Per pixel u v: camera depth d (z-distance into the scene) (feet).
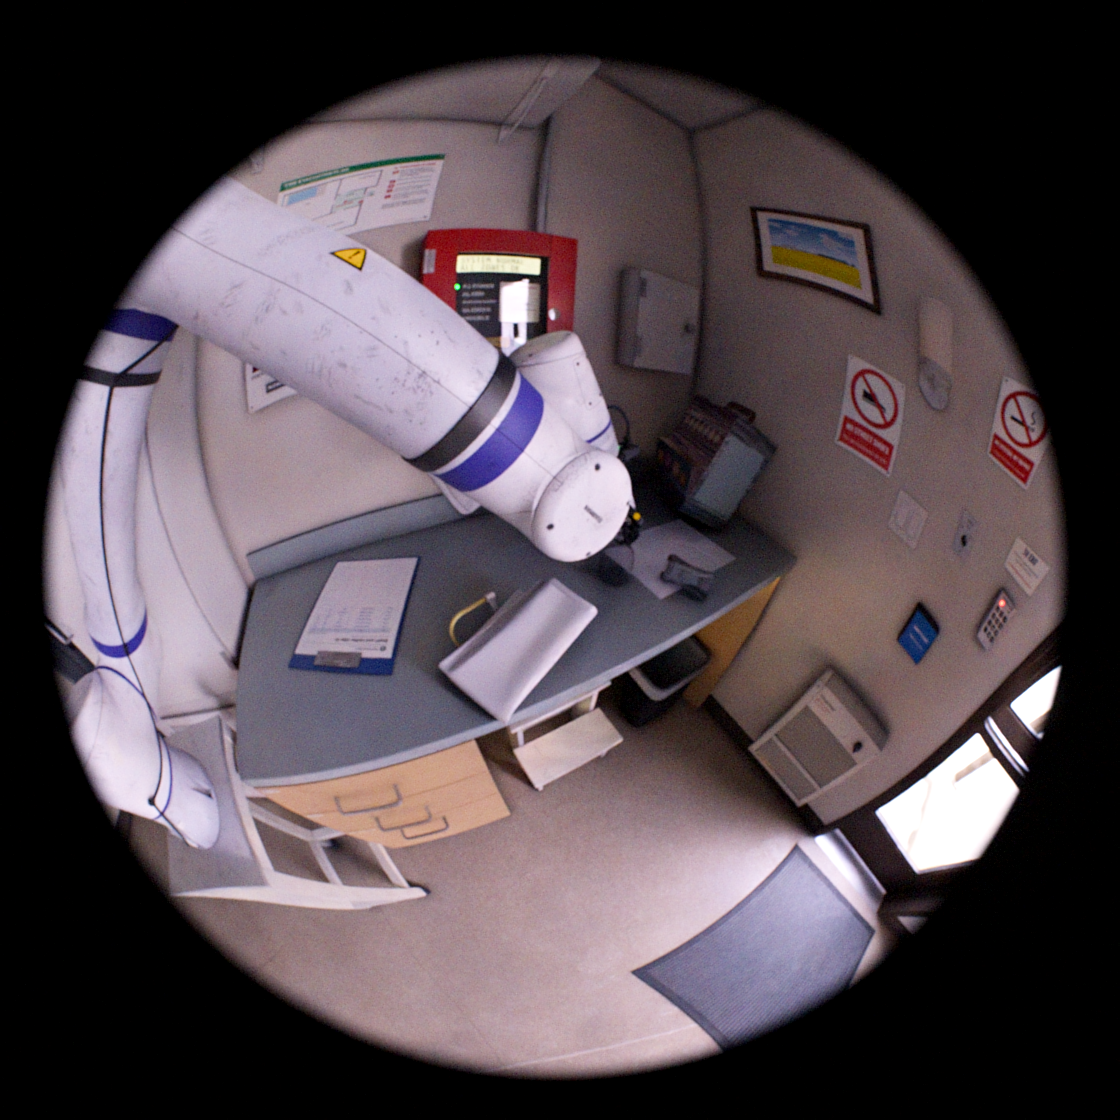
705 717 4.380
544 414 0.698
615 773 3.752
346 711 1.355
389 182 0.622
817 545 2.496
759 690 3.503
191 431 0.971
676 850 2.786
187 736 0.678
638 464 3.492
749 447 2.356
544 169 0.968
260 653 1.502
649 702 3.727
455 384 0.519
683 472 2.626
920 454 1.151
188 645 1.126
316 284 0.251
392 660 1.634
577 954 1.523
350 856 2.271
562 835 3.058
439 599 2.051
